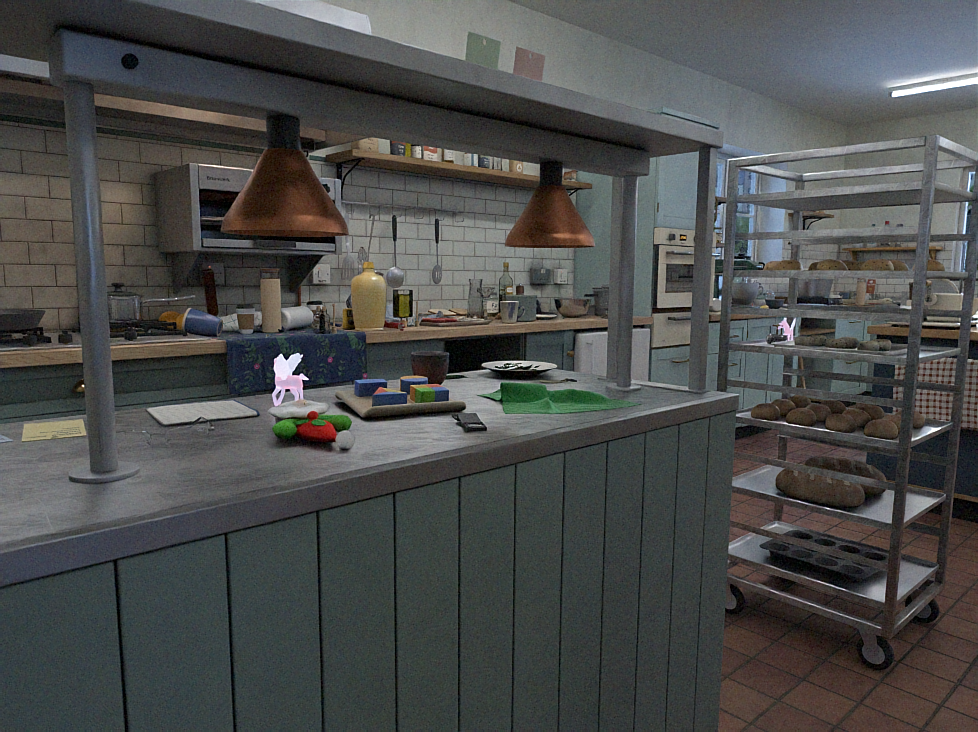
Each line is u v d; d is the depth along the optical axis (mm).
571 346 3587
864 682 2012
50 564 593
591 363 3577
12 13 664
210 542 689
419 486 859
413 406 1116
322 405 1004
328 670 797
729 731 1790
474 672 957
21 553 578
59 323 2559
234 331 2690
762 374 5025
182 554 671
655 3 3859
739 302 4929
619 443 1124
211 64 787
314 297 3235
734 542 2513
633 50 4603
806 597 2544
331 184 2835
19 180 2432
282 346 2472
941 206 6415
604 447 1099
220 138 2871
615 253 1488
